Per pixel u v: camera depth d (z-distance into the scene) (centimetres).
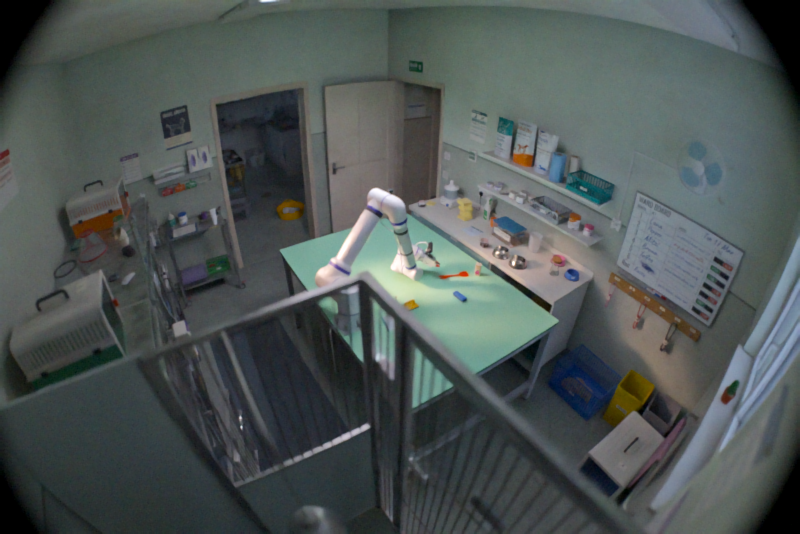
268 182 687.2
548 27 240.5
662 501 91.8
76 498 93.9
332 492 186.2
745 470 41.6
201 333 100.4
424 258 288.3
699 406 195.6
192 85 319.7
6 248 111.6
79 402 83.7
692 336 219.1
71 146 248.3
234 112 733.5
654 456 158.2
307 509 100.3
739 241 172.9
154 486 115.4
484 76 316.6
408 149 512.2
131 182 328.8
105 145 292.8
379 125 452.0
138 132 309.3
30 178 150.1
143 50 269.4
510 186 340.1
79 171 270.7
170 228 368.6
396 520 200.1
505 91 303.9
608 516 58.7
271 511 164.9
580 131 257.4
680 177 199.9
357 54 402.2
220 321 377.5
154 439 106.6
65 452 85.4
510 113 309.1
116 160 307.7
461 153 380.5
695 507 55.4
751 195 156.9
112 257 189.6
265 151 800.4
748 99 136.8
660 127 200.0
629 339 273.4
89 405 86.4
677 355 234.9
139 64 274.5
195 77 317.1
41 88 166.0
